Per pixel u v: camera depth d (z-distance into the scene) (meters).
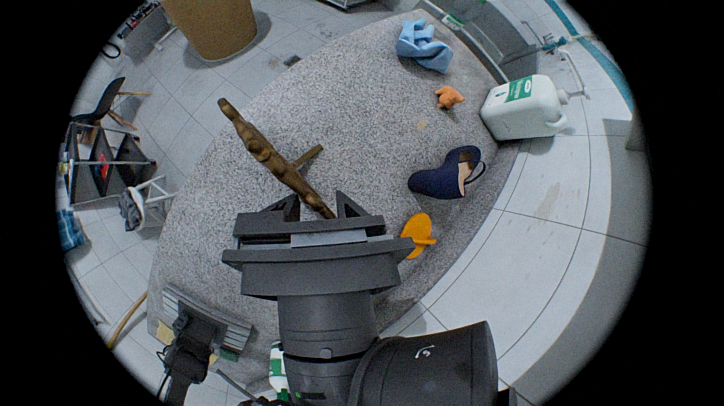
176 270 0.246
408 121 0.338
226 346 0.277
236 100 0.955
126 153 0.576
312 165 0.304
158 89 0.681
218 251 0.275
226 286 0.285
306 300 0.070
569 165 0.200
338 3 0.853
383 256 0.085
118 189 0.512
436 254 0.377
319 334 0.059
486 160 0.414
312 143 0.298
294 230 0.088
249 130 0.079
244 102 0.975
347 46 0.282
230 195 0.272
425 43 0.279
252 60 0.919
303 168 0.301
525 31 0.443
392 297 0.373
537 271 0.173
